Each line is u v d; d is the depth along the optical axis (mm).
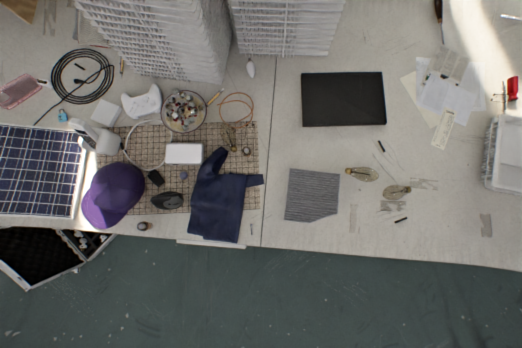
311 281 1769
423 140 1173
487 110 1194
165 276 1778
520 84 1211
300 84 1217
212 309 1745
